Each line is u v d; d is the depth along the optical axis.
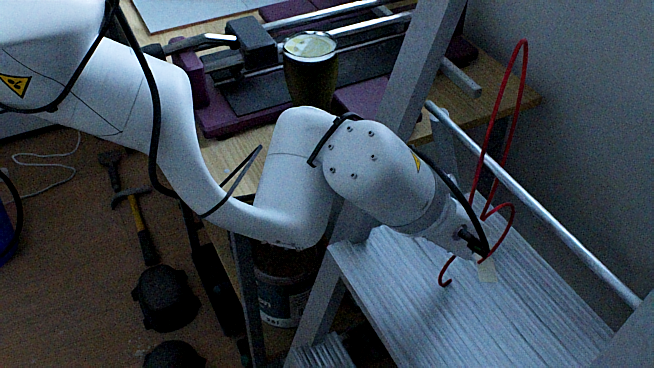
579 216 1.050
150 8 1.216
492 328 0.759
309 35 0.836
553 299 0.789
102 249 1.789
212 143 0.919
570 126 1.001
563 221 1.092
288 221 0.550
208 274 1.713
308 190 0.561
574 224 1.068
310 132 0.569
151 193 1.958
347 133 0.543
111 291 1.679
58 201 1.938
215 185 0.525
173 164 0.527
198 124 0.927
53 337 1.575
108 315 1.622
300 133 0.572
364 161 0.523
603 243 1.017
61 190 1.974
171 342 1.500
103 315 1.622
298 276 1.137
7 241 1.741
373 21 0.988
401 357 0.731
